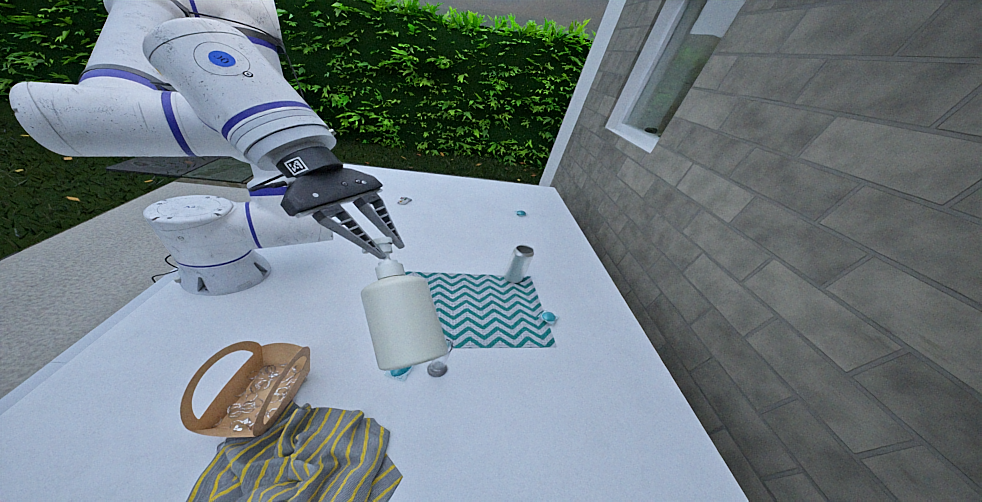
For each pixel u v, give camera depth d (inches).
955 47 22.91
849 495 25.05
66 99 13.62
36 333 52.29
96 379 24.36
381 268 15.25
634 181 60.09
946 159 22.58
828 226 28.91
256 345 25.63
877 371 24.49
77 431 21.37
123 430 21.81
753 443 32.61
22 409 21.98
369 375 27.97
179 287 33.28
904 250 23.98
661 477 24.35
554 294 41.59
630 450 25.75
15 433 20.79
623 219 61.94
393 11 150.82
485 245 49.49
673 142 50.94
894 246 24.54
